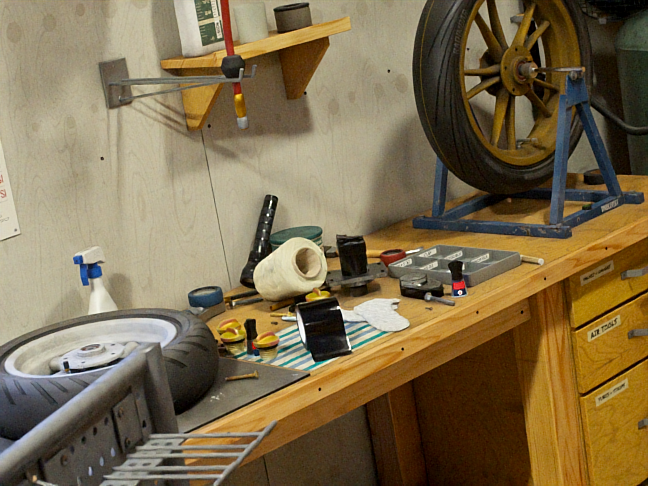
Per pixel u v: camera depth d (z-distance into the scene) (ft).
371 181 12.852
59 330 10.099
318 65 12.360
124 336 10.036
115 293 11.109
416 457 12.949
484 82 12.060
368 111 12.780
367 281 11.013
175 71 11.366
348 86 12.604
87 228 10.906
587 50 12.677
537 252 11.425
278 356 10.031
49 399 8.900
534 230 11.838
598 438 11.738
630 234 11.690
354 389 10.070
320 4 12.335
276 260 10.946
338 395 9.972
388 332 10.137
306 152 12.325
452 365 12.459
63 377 8.966
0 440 9.260
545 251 11.415
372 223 12.889
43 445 5.945
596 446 11.727
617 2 13.964
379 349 9.858
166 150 11.353
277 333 10.529
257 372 9.614
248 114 11.882
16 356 9.676
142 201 11.229
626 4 13.899
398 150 13.054
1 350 9.763
